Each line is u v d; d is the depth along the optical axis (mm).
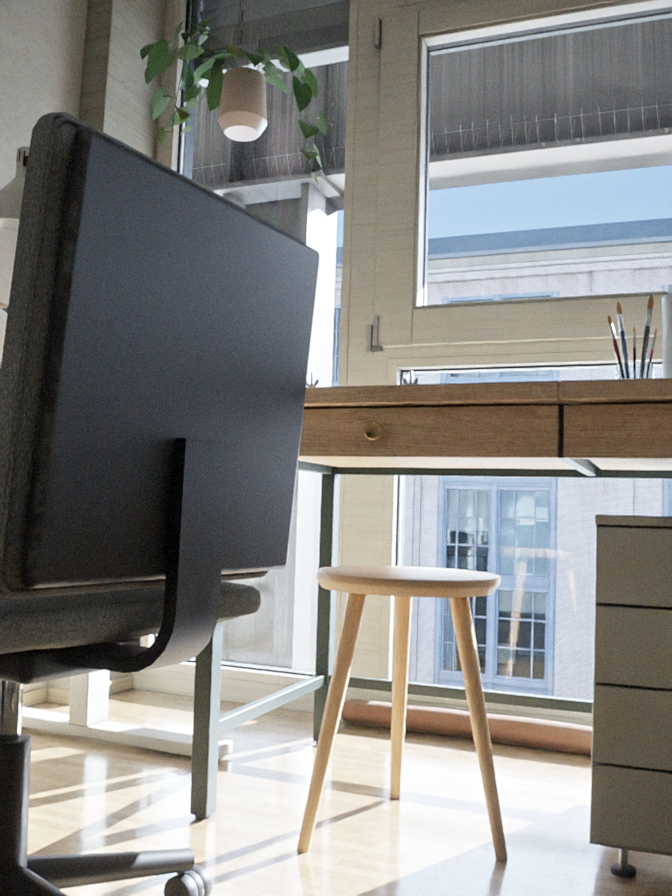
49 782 1630
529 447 1303
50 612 781
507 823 1494
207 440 884
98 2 2442
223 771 1748
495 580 1387
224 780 1690
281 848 1354
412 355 2272
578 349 2107
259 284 941
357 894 1194
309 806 1350
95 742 1924
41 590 745
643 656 1236
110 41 2417
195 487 850
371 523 2278
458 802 1601
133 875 1068
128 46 2499
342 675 1382
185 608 838
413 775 1763
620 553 1261
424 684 1910
